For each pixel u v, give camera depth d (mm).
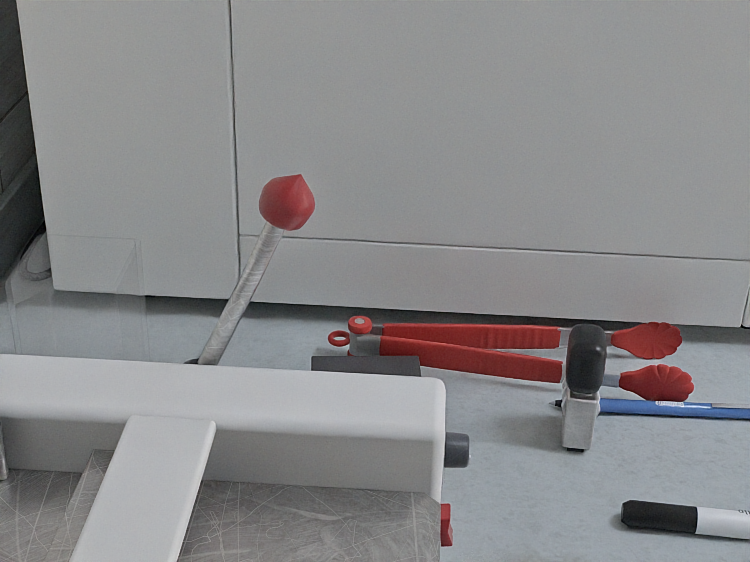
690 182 758
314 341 810
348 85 740
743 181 756
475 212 778
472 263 797
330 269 807
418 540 535
